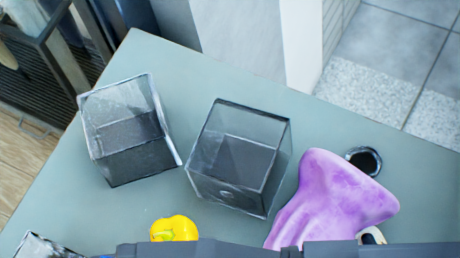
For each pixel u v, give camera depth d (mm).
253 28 1069
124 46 846
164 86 812
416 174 708
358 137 737
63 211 777
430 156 712
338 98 1541
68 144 809
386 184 711
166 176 767
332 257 450
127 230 751
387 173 715
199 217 740
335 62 1577
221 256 457
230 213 734
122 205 764
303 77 1445
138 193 766
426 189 700
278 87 780
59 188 789
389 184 710
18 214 787
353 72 1558
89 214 768
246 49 1079
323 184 642
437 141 1456
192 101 796
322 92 1555
